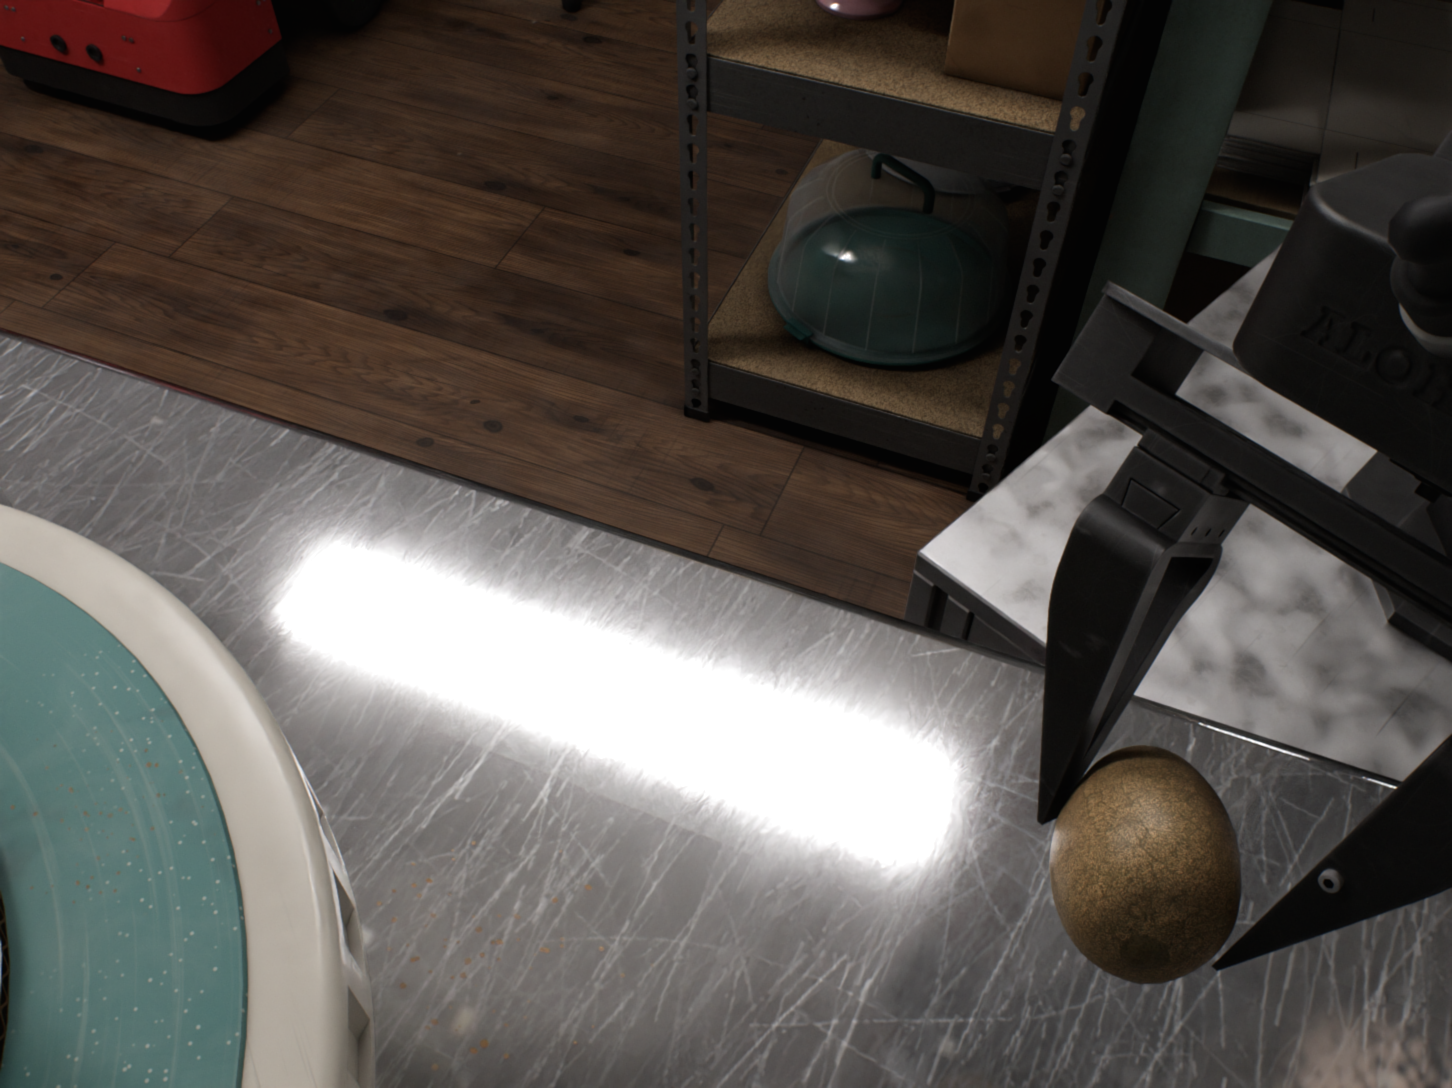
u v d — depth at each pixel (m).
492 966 0.396
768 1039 0.383
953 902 0.411
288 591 0.487
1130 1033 0.385
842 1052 0.381
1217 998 0.392
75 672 0.272
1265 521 0.678
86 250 2.070
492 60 2.443
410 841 0.423
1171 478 0.264
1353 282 0.160
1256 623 0.636
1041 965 0.398
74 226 2.109
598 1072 0.376
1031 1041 0.383
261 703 0.271
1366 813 0.432
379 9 2.562
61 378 0.560
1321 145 1.350
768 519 1.720
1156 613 0.293
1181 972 0.272
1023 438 1.820
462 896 0.411
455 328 1.957
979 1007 0.390
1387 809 0.237
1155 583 0.266
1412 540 0.261
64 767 0.258
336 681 0.462
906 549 1.690
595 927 0.405
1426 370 0.158
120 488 0.520
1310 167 1.356
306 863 0.247
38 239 2.087
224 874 0.243
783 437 1.817
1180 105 1.264
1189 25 1.202
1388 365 0.161
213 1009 0.227
